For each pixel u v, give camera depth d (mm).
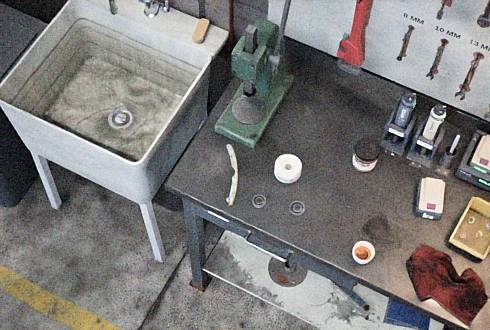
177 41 2759
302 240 2363
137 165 2534
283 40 2419
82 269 3272
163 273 3267
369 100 2598
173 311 3191
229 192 2436
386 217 2401
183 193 2435
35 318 3173
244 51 2248
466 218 2396
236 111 2516
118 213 3393
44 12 3312
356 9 2241
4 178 3181
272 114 2534
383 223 2391
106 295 3220
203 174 2464
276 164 2431
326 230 2379
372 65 2500
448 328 3169
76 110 2984
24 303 3201
